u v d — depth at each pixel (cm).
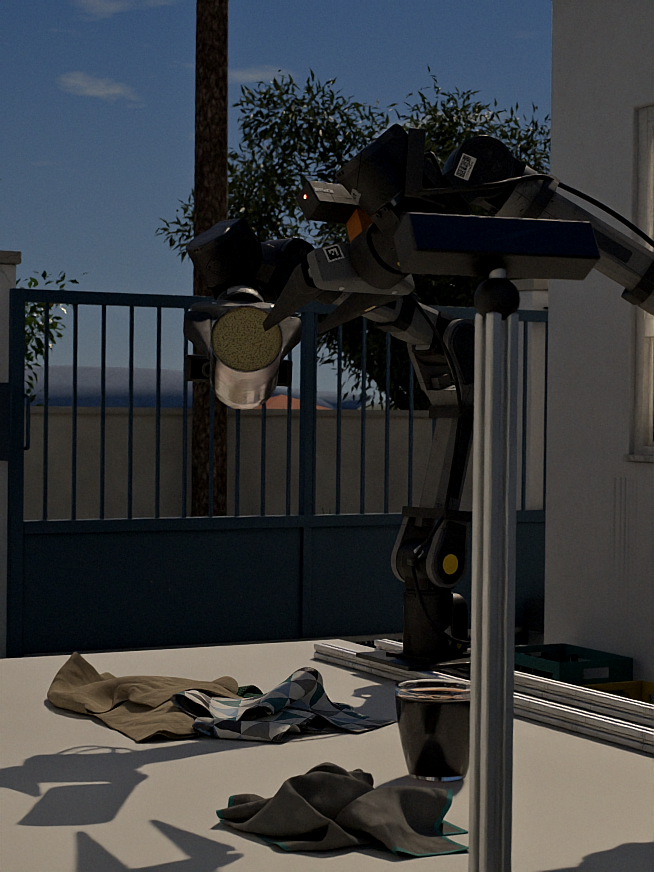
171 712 188.5
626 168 604.2
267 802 146.1
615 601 608.9
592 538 620.9
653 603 590.3
